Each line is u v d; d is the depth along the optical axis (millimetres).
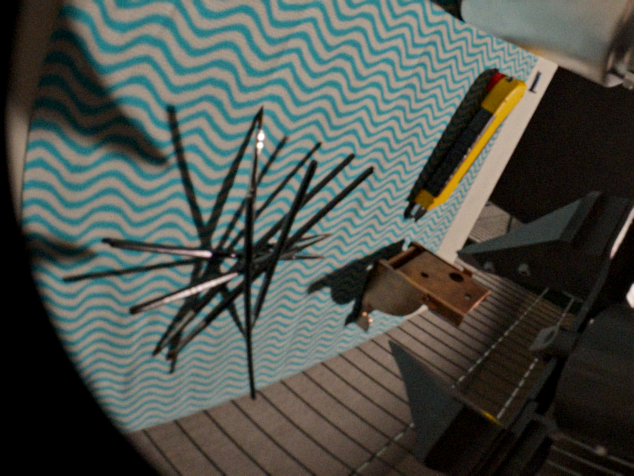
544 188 1131
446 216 531
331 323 377
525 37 318
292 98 227
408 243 463
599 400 123
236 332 247
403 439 5712
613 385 124
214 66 170
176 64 149
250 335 213
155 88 143
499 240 210
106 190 130
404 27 293
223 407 1358
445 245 580
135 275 155
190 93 162
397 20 282
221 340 234
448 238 578
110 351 139
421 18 305
